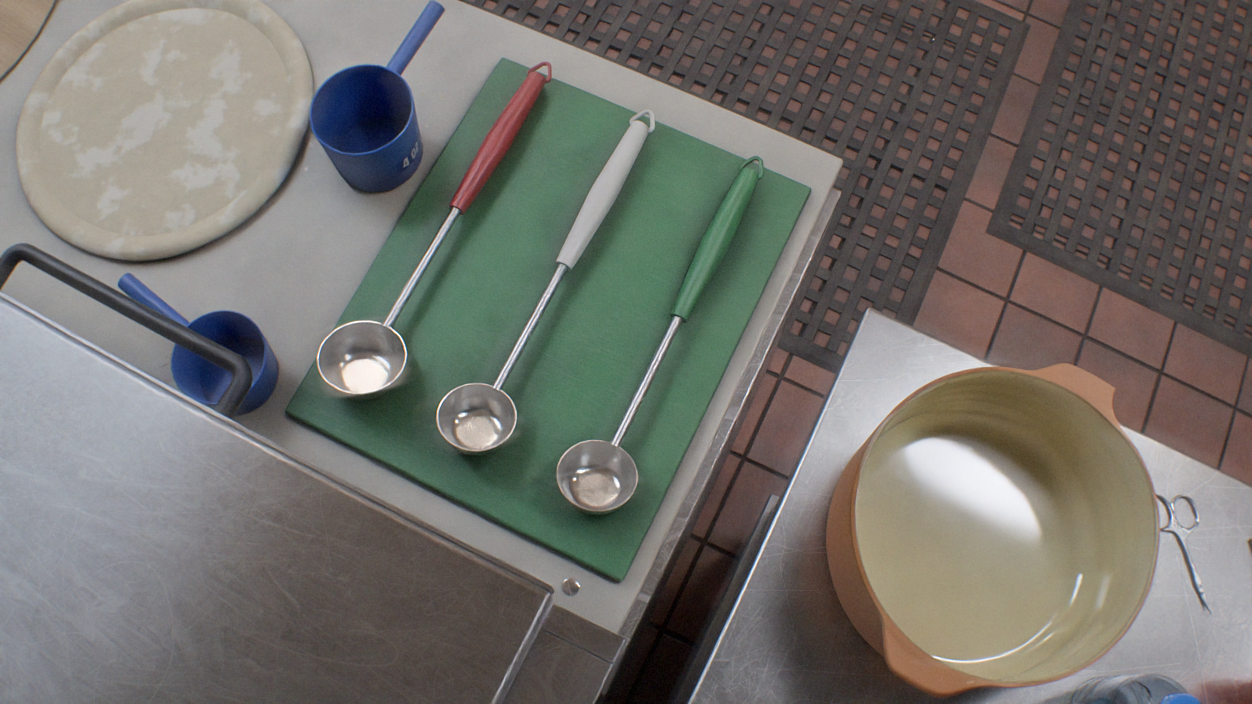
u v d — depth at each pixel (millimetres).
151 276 910
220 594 653
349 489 681
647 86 974
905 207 1945
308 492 675
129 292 848
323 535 666
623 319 888
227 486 676
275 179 930
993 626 811
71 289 905
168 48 983
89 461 680
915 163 1975
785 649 815
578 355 878
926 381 887
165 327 724
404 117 949
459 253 907
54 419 689
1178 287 1897
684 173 933
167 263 914
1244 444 1803
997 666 798
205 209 926
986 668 798
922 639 808
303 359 886
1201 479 859
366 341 874
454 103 967
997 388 798
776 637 818
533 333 884
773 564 837
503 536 839
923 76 2039
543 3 2093
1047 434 834
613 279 900
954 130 2000
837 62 2053
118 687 632
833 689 804
